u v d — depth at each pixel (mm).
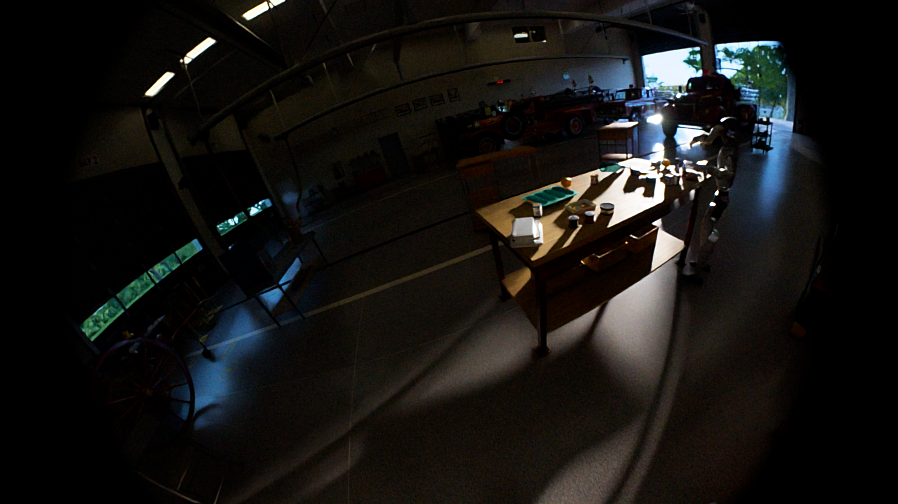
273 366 1963
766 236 1166
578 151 5942
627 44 9396
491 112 10344
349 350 1954
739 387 596
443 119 9825
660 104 7857
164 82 2776
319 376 1743
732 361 725
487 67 9353
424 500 809
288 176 9672
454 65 9071
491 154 2955
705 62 5783
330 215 8104
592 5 6241
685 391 786
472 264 2609
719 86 3291
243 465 992
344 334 2170
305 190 10190
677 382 851
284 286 3717
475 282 2316
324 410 1426
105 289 1776
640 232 1759
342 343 2059
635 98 7828
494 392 1289
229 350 2393
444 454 1023
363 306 2509
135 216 2738
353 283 3042
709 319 1017
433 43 8401
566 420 988
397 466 1002
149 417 653
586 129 9776
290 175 9680
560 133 10166
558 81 10174
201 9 1580
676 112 4362
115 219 2189
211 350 2497
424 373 1561
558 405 1079
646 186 1212
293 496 836
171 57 2308
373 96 9043
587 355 1274
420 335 1907
